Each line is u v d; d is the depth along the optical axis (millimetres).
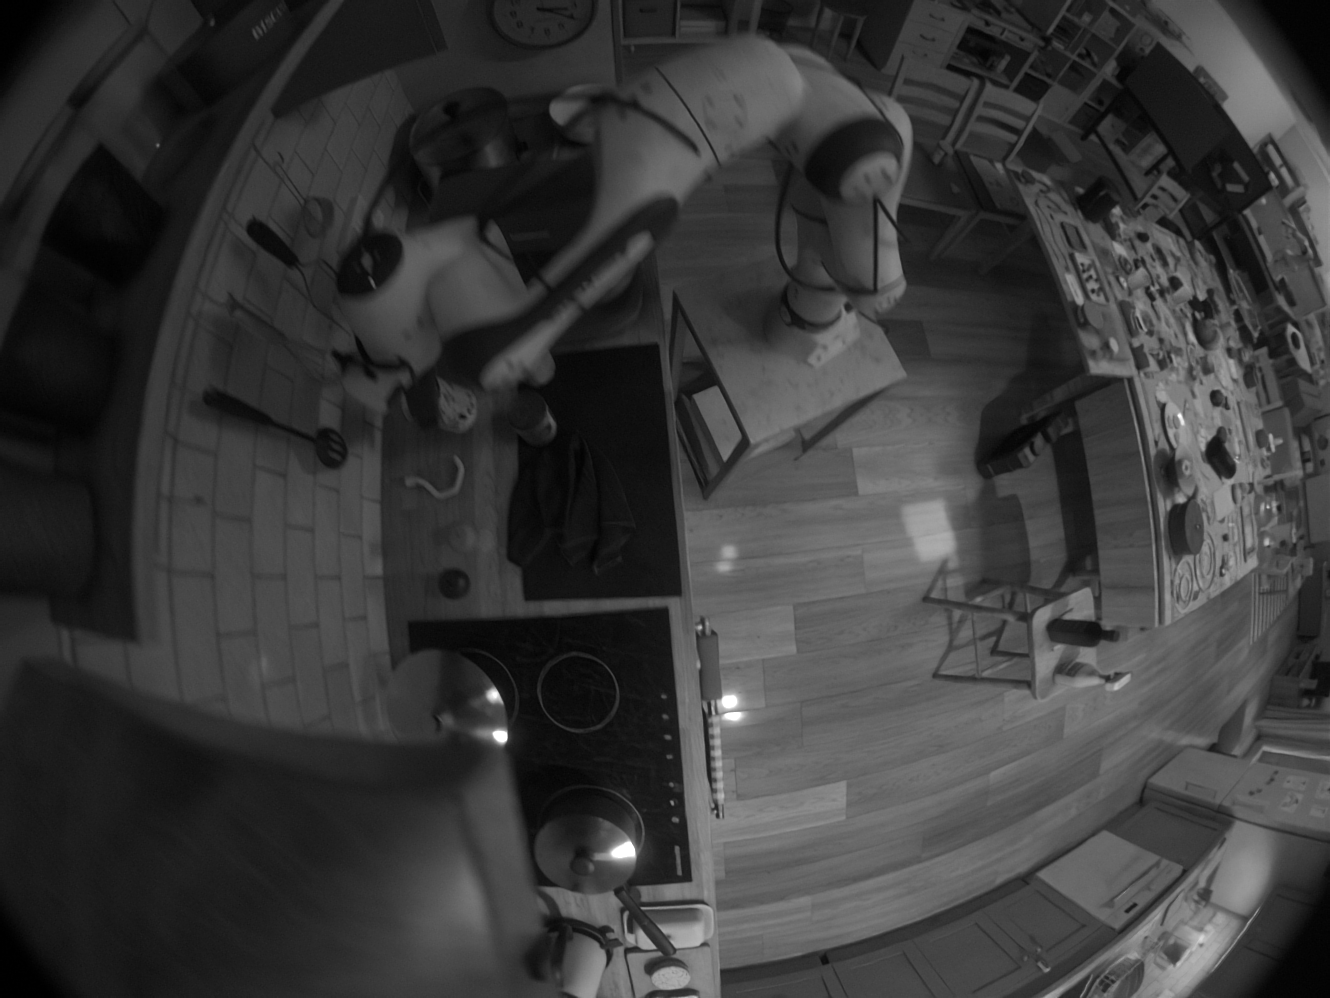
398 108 864
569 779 836
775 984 1339
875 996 1113
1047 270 2039
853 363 998
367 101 717
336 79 440
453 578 741
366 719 735
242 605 482
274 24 229
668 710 858
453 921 118
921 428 1887
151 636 190
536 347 428
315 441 611
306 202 546
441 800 133
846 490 1847
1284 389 1362
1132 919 763
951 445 1878
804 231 697
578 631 878
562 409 939
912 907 1567
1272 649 1661
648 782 837
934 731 1705
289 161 527
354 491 812
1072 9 1169
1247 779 831
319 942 88
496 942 124
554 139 344
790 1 2110
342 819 122
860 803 1664
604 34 830
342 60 411
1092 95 1921
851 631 1770
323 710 616
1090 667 995
